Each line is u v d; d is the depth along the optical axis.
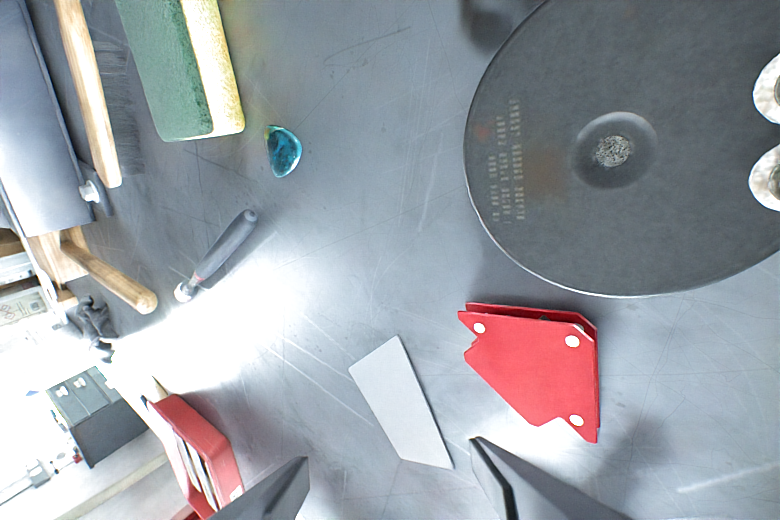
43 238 0.538
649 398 0.152
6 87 0.380
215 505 0.612
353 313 0.249
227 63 0.226
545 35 0.120
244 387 0.416
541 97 0.127
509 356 0.171
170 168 0.331
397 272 0.211
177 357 0.527
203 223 0.331
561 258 0.143
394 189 0.191
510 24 0.133
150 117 0.319
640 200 0.121
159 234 0.402
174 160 0.321
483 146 0.145
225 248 0.292
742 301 0.123
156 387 0.651
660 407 0.151
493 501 0.080
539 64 0.124
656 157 0.114
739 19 0.094
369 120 0.185
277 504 0.075
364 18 0.167
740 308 0.124
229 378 0.434
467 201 0.169
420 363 0.227
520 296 0.170
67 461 3.116
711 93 0.102
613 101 0.116
